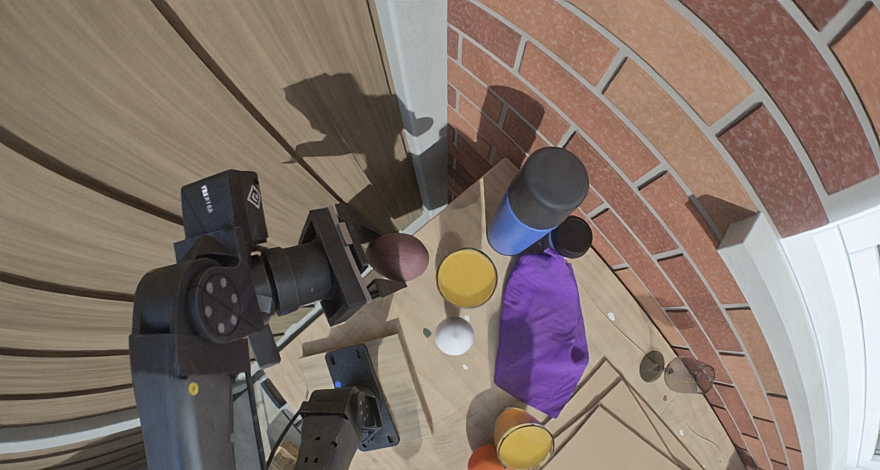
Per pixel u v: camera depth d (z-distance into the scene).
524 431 0.363
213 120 0.282
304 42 0.299
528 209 0.299
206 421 0.112
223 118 0.293
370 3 0.324
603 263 0.524
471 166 0.783
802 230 0.152
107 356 0.321
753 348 0.280
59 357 0.189
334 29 0.314
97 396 0.321
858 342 0.114
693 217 0.286
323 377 0.463
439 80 0.531
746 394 0.329
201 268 0.145
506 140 0.546
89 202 0.182
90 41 0.089
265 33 0.257
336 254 0.262
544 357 0.480
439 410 0.469
